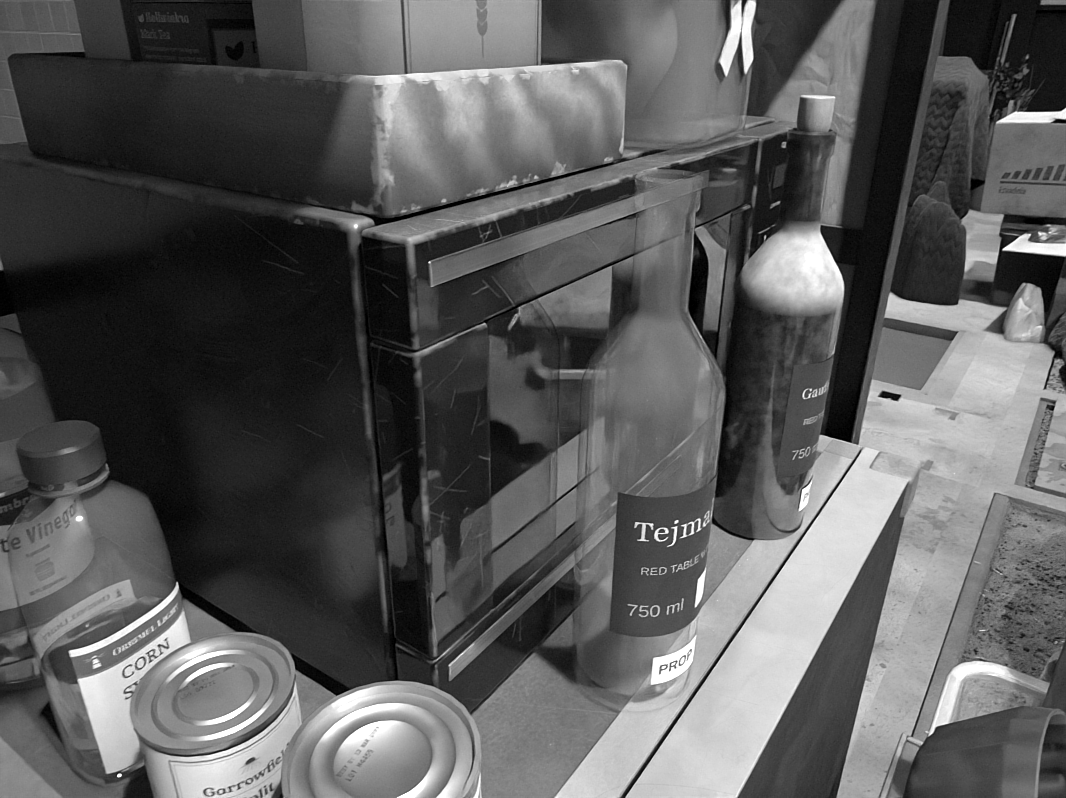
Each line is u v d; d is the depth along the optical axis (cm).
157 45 43.8
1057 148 427.9
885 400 353.0
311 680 49.1
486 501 40.8
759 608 55.2
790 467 59.6
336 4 34.7
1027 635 224.4
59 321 51.6
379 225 33.4
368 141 32.4
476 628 43.2
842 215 78.2
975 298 484.4
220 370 42.6
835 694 66.2
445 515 38.1
